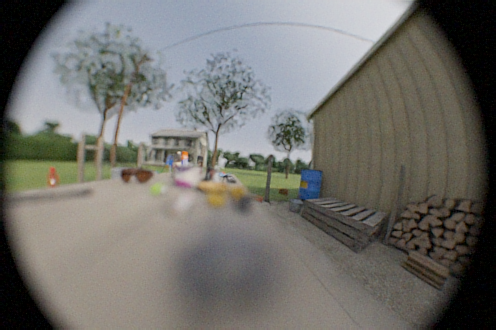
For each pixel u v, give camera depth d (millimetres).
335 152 1986
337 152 1931
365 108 1167
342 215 949
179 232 126
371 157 1172
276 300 50
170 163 1688
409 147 558
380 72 684
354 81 1239
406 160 610
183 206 191
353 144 1528
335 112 1898
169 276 59
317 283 59
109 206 121
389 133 831
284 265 88
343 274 224
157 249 84
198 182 432
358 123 1373
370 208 1106
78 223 51
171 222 145
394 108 674
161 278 54
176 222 149
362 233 655
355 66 1033
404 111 539
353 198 1458
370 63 783
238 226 59
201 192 359
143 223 119
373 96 963
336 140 1948
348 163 1641
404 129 594
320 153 2459
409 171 569
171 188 347
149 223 124
